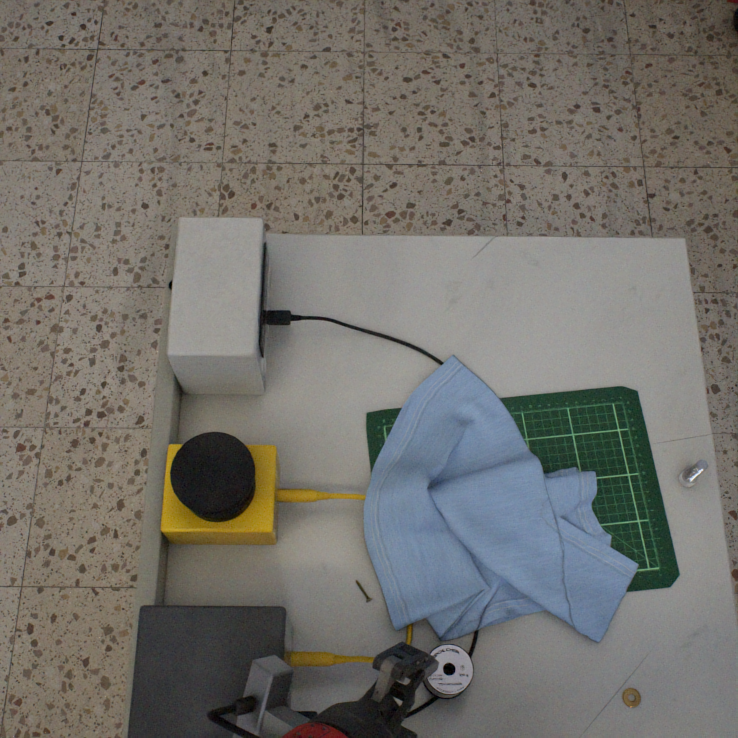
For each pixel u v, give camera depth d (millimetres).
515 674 978
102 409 1915
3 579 1787
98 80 2220
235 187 2113
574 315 1131
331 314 1130
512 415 1081
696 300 2013
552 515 1022
